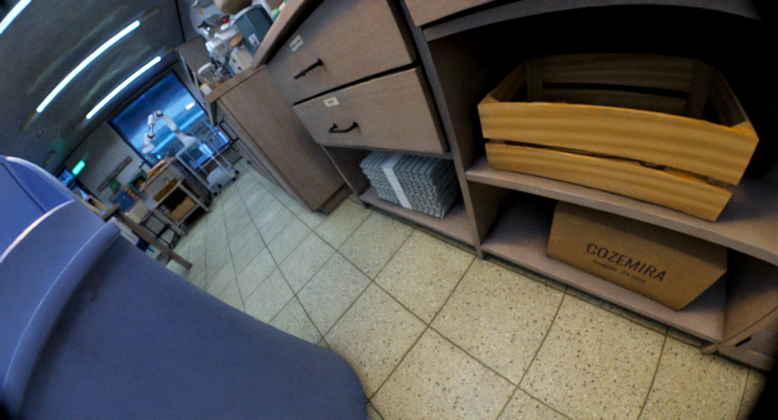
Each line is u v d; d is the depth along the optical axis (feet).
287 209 5.511
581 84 1.399
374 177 3.030
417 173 2.297
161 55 8.156
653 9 0.672
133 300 0.687
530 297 1.850
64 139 6.450
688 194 0.566
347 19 1.117
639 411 0.787
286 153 3.518
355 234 3.653
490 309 1.959
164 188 7.975
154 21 5.986
